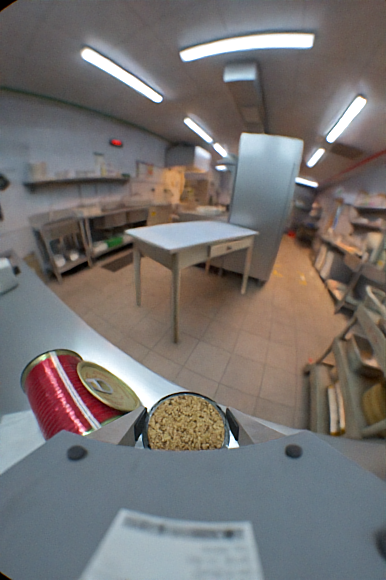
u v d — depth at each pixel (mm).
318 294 2223
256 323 1548
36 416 75
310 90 732
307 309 1836
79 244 2364
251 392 942
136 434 74
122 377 197
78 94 835
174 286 986
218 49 483
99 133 1674
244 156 1357
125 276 2063
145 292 1799
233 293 1972
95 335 250
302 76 599
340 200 3460
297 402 858
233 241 1275
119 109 1392
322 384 809
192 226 1397
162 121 1961
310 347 1299
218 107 1472
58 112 958
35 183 1148
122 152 2286
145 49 477
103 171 2006
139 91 1061
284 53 426
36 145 993
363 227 1994
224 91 1093
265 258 1897
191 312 1598
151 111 1586
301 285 2410
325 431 548
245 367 1117
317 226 5055
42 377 97
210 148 3498
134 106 1384
